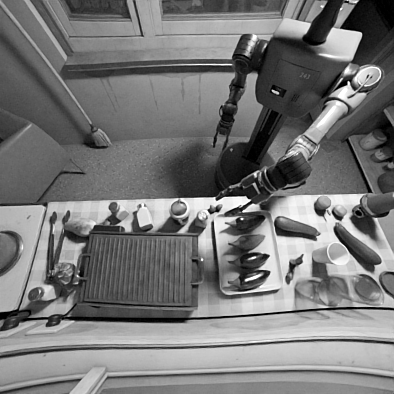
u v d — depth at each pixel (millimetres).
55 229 703
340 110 592
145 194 1687
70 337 455
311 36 555
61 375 405
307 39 567
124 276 564
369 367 411
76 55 1119
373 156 1679
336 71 571
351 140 1793
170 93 1387
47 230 702
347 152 1867
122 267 577
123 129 1754
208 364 411
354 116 1605
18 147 1080
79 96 1352
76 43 1082
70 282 578
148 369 407
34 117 1521
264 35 1069
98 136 1673
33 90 1284
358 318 521
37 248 675
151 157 1831
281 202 743
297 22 615
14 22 895
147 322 577
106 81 1250
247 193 455
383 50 1284
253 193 444
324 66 566
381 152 1609
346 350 420
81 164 1813
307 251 669
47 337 456
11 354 422
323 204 685
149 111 1556
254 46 650
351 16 1530
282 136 1934
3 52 1071
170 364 411
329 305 599
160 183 1726
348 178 1748
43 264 653
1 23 958
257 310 599
